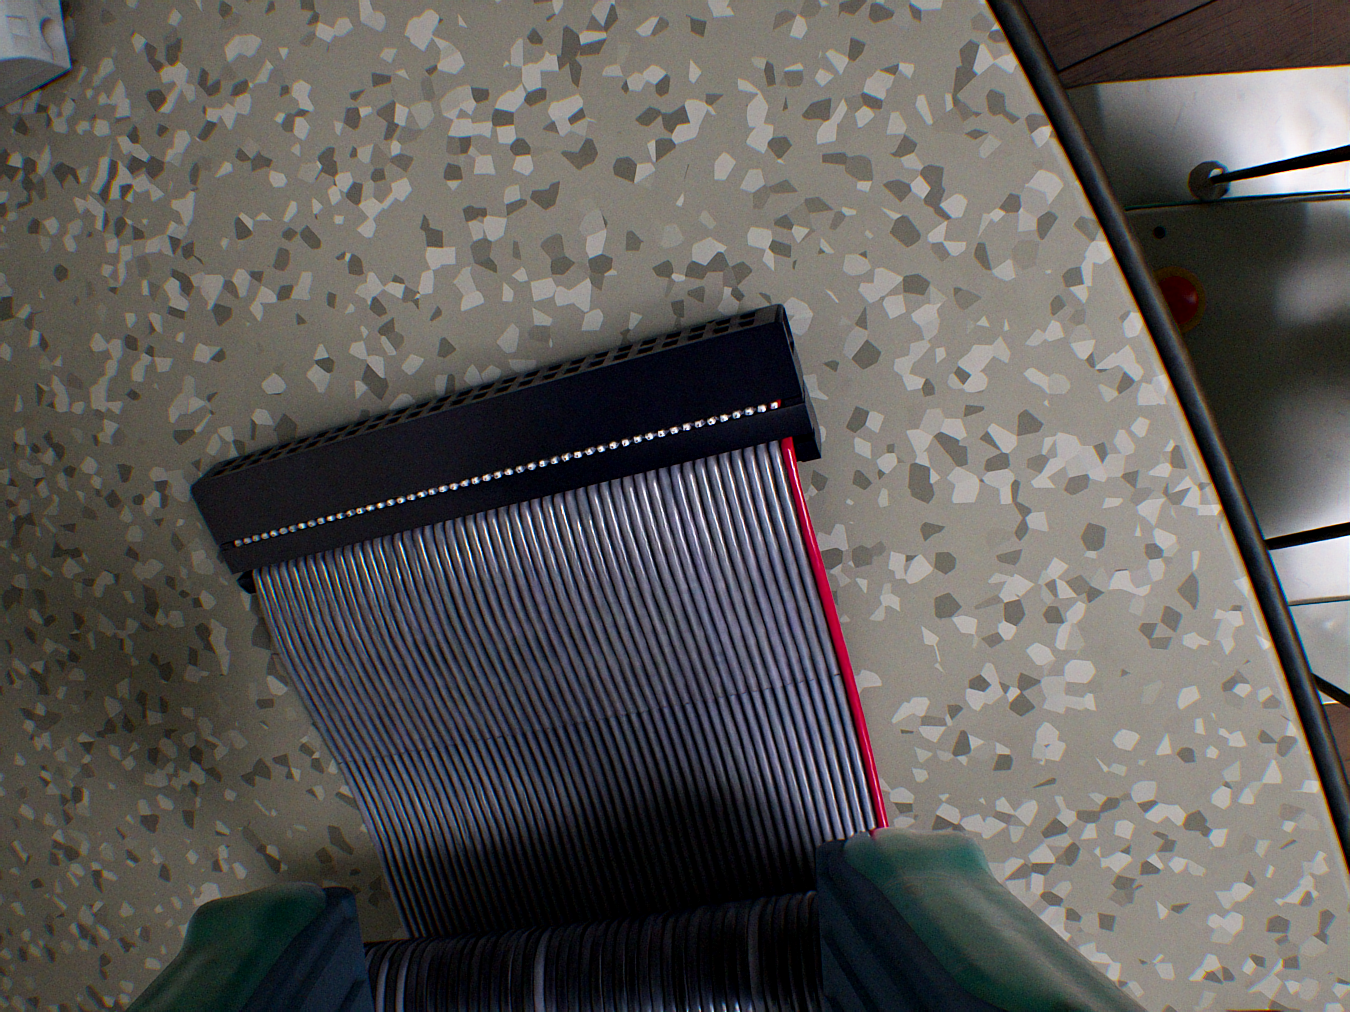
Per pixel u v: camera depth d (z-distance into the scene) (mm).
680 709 120
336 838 135
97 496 134
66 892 149
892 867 80
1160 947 116
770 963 101
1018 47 103
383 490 115
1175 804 113
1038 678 113
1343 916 111
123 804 143
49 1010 155
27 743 145
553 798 127
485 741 126
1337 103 721
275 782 136
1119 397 107
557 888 129
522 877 130
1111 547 109
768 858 123
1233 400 721
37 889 150
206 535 131
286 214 121
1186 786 112
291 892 83
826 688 116
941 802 118
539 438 110
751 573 111
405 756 128
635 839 126
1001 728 115
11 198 129
